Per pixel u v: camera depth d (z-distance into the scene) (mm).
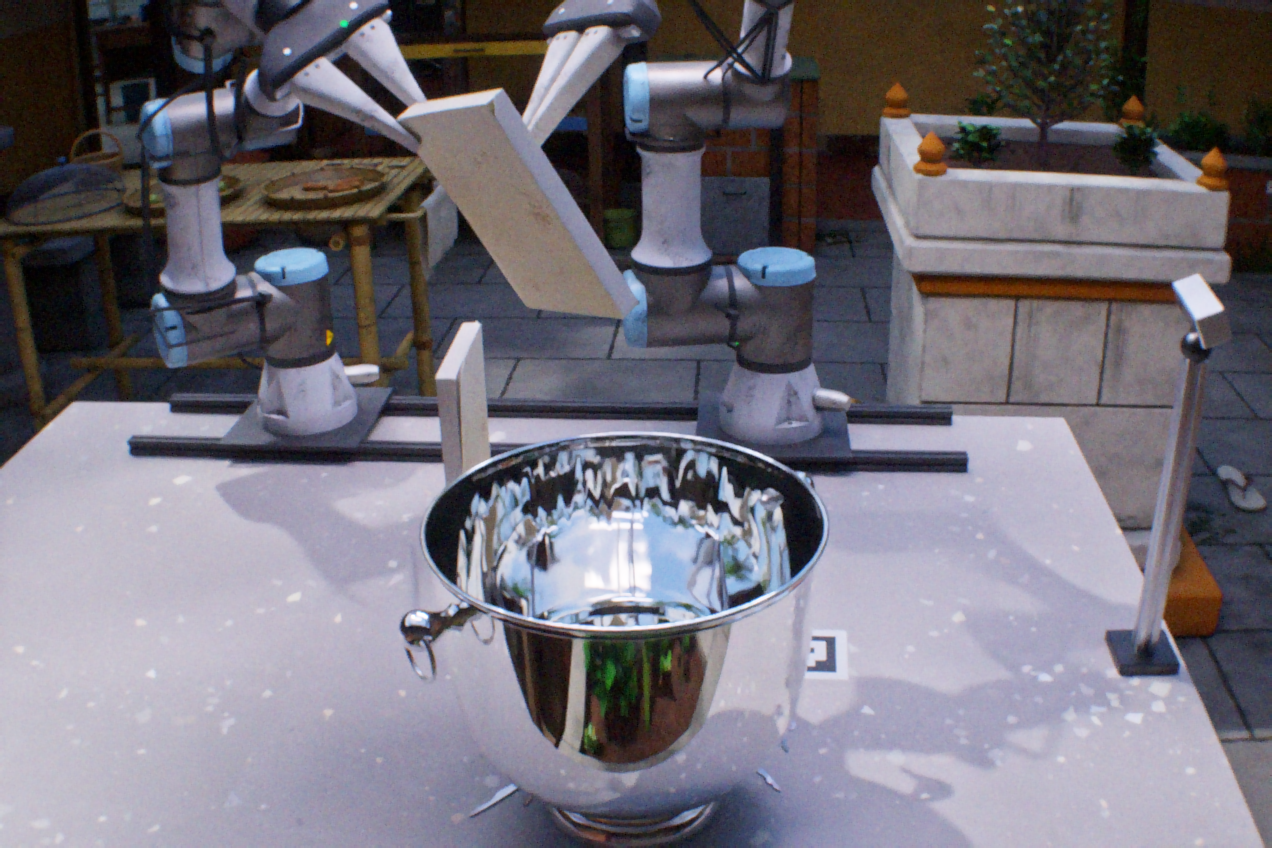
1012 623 1166
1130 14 5318
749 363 1464
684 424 1591
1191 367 976
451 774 983
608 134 5609
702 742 797
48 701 1052
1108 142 2883
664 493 1003
